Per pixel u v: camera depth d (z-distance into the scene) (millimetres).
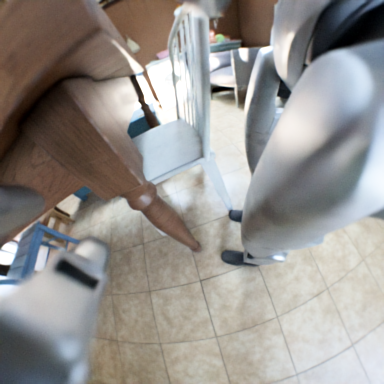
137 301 586
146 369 356
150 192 215
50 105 62
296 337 295
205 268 605
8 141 64
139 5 821
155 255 715
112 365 376
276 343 312
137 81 501
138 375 338
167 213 274
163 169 430
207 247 661
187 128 546
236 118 1269
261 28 960
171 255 691
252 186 123
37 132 71
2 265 407
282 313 378
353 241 386
